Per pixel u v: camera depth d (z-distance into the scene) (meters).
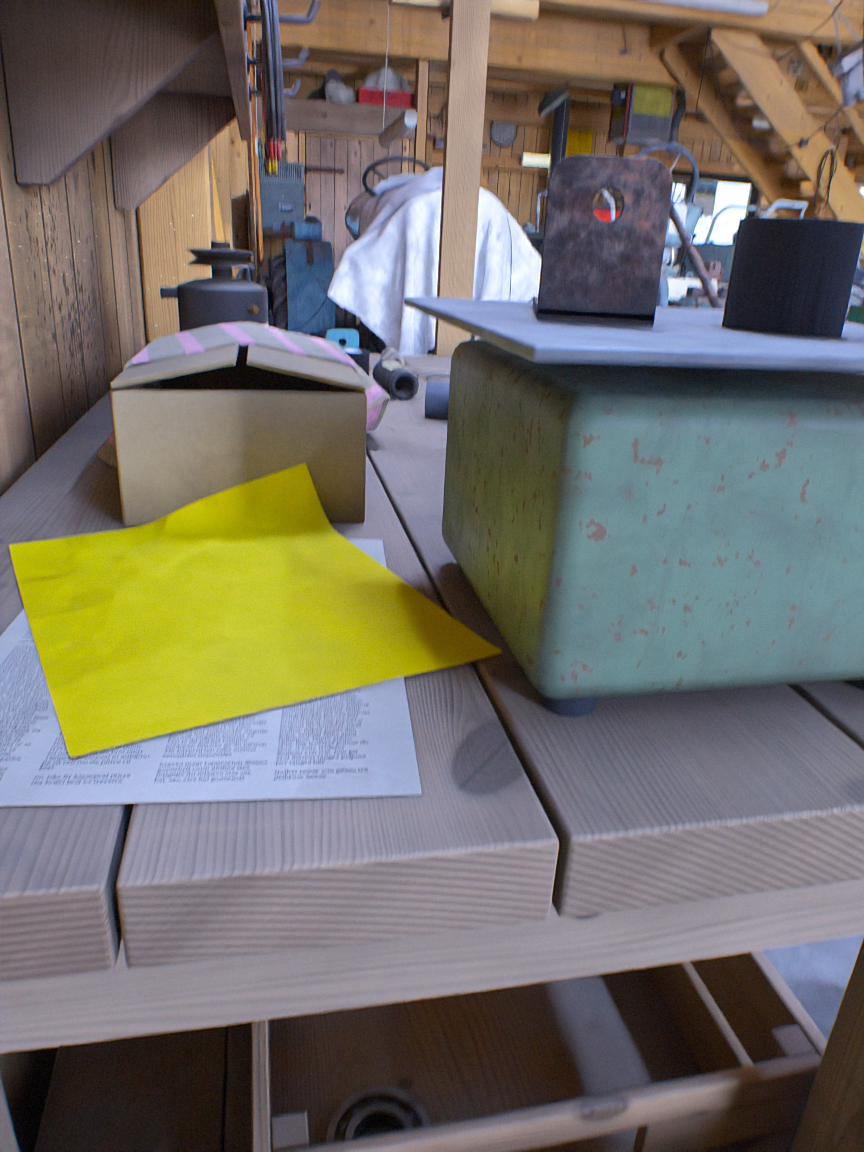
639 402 0.317
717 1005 0.716
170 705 0.365
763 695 0.403
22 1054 0.719
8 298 0.750
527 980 0.363
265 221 6.714
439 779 0.326
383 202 3.611
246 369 0.808
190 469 0.583
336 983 0.340
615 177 0.353
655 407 0.317
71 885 0.263
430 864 0.287
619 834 0.301
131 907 0.268
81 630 0.430
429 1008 0.804
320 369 0.610
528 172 9.461
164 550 0.546
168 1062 0.748
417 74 6.938
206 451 0.580
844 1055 0.504
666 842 0.306
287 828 0.294
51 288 0.910
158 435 0.569
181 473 0.582
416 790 0.317
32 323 0.828
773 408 0.328
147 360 0.621
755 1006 0.659
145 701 0.367
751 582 0.353
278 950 0.288
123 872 0.270
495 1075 0.740
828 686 0.415
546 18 6.919
